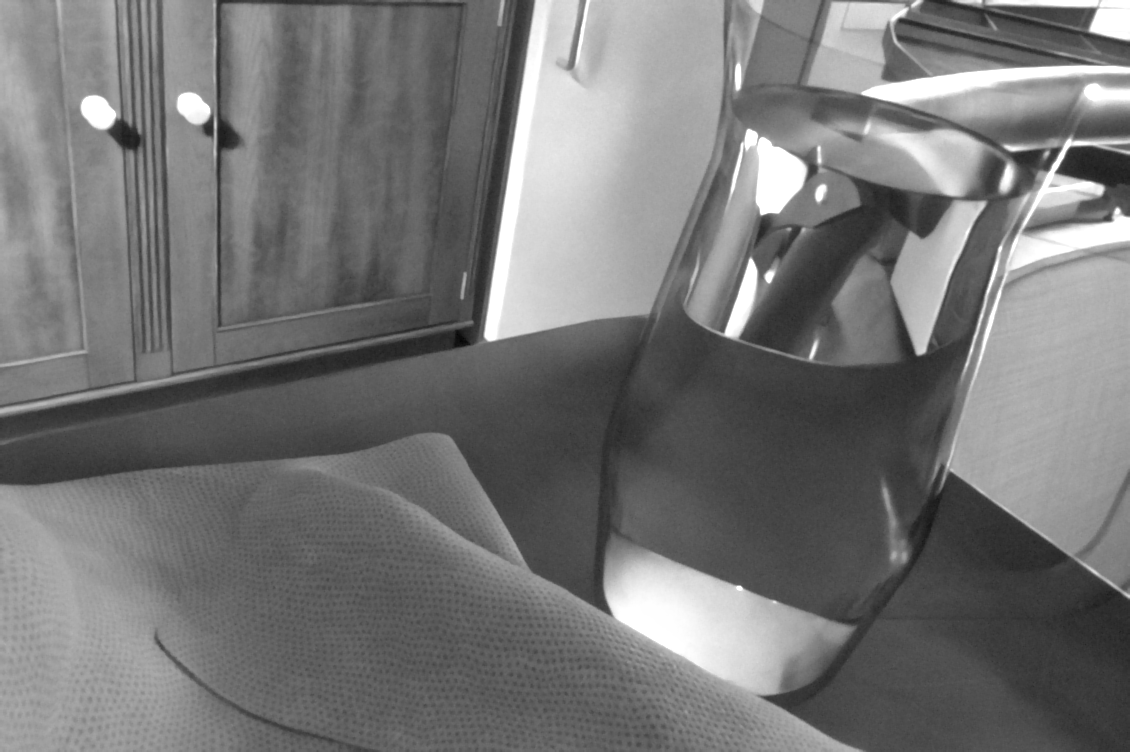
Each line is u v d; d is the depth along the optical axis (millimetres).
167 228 1388
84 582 254
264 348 1572
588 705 263
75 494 317
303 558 304
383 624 286
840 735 298
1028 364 560
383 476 356
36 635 202
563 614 280
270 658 281
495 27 1522
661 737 257
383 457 364
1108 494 681
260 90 1363
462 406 406
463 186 1638
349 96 1445
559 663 270
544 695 267
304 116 1420
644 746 255
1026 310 548
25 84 1191
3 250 1272
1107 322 600
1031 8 2715
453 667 275
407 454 364
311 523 308
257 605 296
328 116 1441
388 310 1678
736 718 265
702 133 1879
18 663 195
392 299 1672
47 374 1384
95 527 304
